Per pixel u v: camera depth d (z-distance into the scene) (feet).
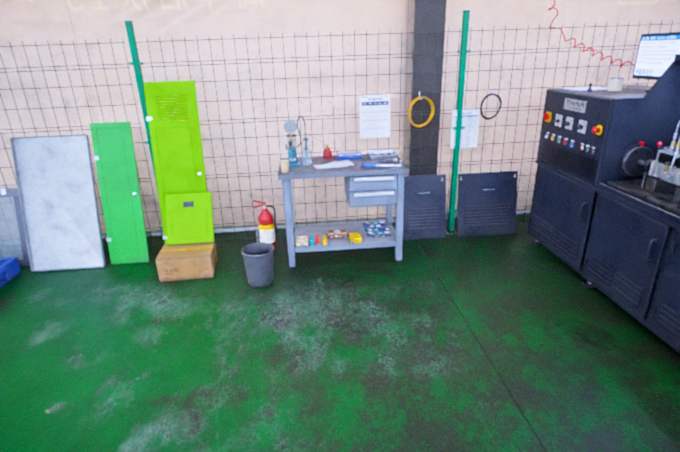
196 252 11.391
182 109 11.512
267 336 8.979
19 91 12.582
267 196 14.351
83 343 8.965
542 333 8.767
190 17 12.171
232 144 13.620
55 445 6.607
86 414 7.165
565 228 10.847
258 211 14.529
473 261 11.804
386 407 7.091
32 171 11.788
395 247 11.817
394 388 7.482
